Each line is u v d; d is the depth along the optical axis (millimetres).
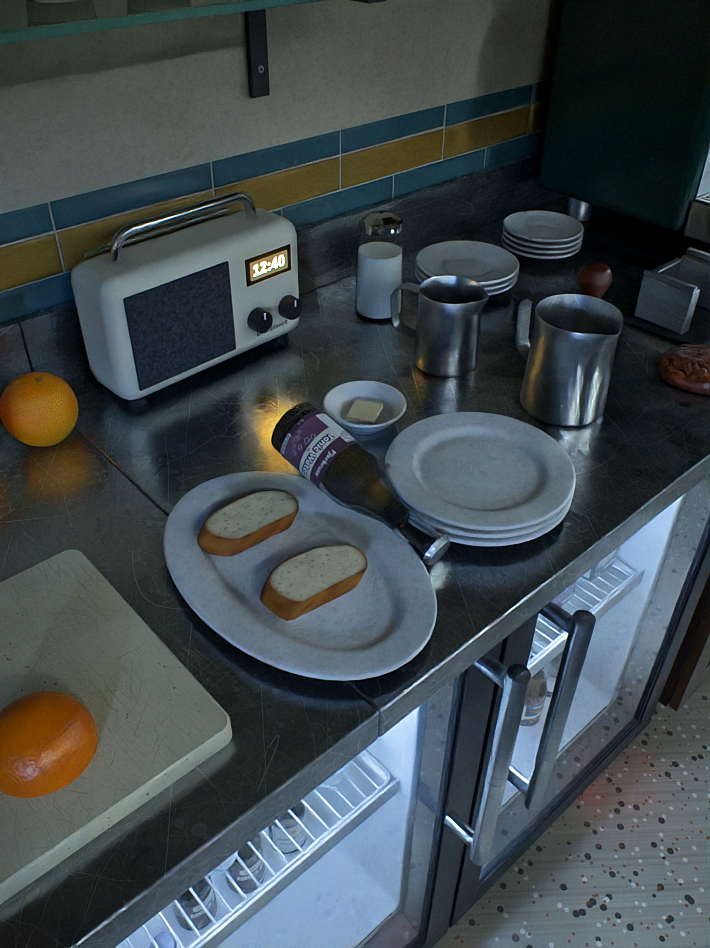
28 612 638
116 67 821
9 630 623
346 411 876
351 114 1052
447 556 717
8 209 815
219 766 554
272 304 956
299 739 571
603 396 867
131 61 828
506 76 1215
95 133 838
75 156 836
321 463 720
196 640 640
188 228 902
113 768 532
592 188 1250
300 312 972
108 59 812
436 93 1135
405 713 622
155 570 701
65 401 813
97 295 805
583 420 869
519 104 1267
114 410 893
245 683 608
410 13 1039
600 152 1215
